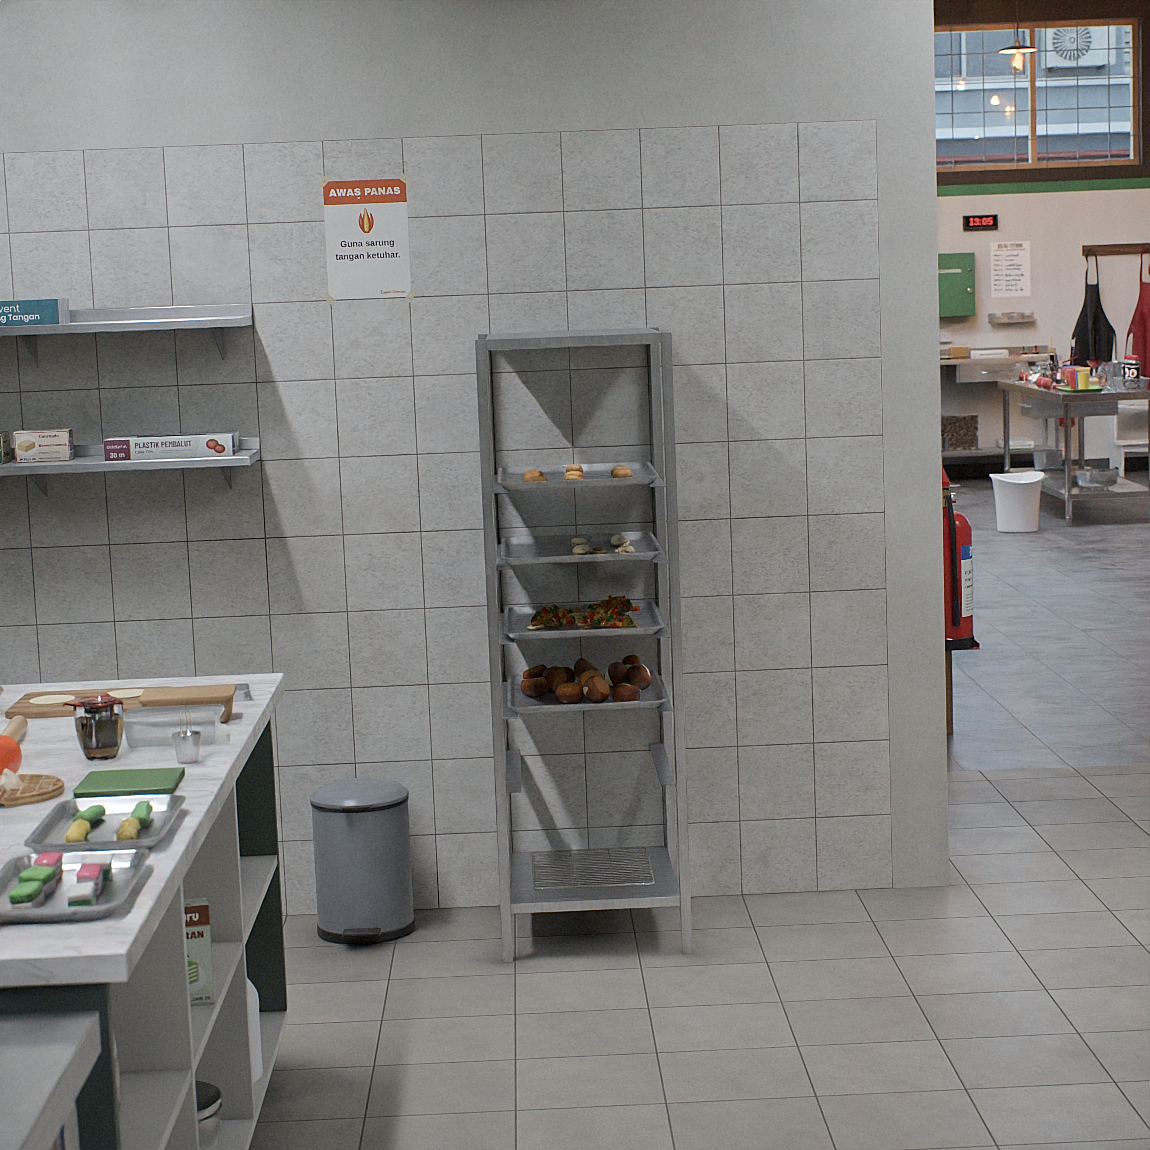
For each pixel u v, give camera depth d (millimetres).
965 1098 4561
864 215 5867
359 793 5761
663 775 5638
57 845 3326
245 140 5802
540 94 5806
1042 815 6819
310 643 5973
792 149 5841
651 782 6045
